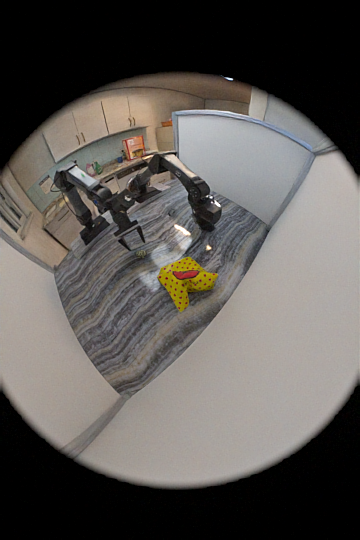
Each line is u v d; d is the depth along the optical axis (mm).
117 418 151
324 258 60
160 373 361
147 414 123
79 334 403
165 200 685
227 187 628
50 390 89
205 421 55
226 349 163
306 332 51
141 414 132
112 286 484
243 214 640
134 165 1177
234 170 484
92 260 536
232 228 589
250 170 413
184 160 628
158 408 129
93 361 363
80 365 288
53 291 434
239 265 508
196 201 361
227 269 502
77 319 428
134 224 385
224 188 651
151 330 421
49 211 859
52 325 294
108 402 233
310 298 66
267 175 363
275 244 300
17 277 181
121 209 313
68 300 460
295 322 71
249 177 457
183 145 502
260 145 233
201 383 129
